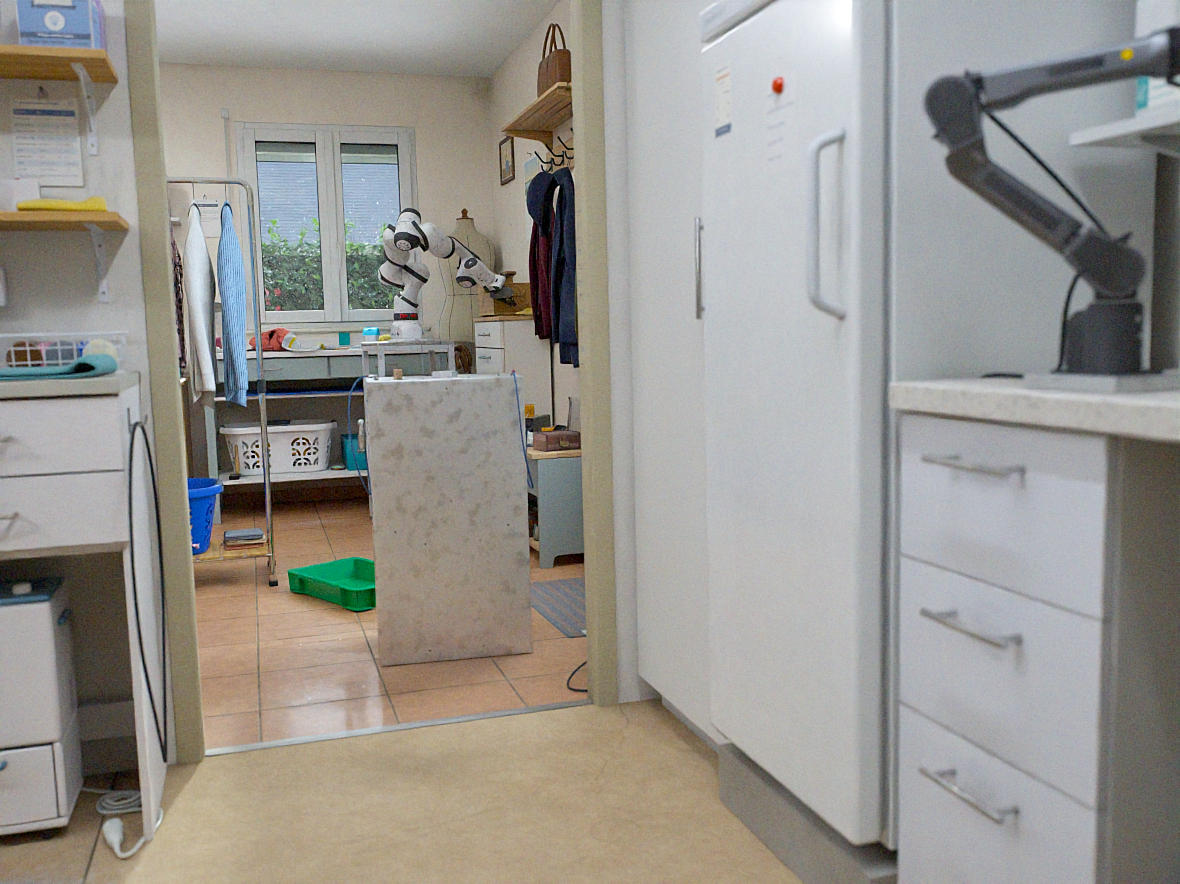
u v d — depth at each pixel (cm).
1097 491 120.6
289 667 314.7
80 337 231.3
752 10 181.5
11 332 227.2
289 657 324.4
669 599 250.0
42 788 206.6
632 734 256.5
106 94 228.2
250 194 417.9
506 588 318.6
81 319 231.0
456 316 616.9
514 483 315.8
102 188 229.8
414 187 628.5
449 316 617.7
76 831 213.4
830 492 165.0
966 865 147.7
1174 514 122.6
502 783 230.7
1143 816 125.6
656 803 219.2
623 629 276.2
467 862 196.9
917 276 157.9
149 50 229.0
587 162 260.2
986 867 143.5
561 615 361.6
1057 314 166.1
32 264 227.2
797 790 181.1
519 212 583.9
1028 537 131.9
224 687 298.3
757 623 192.2
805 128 165.8
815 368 167.2
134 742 242.8
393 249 512.3
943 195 157.9
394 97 620.1
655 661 261.5
